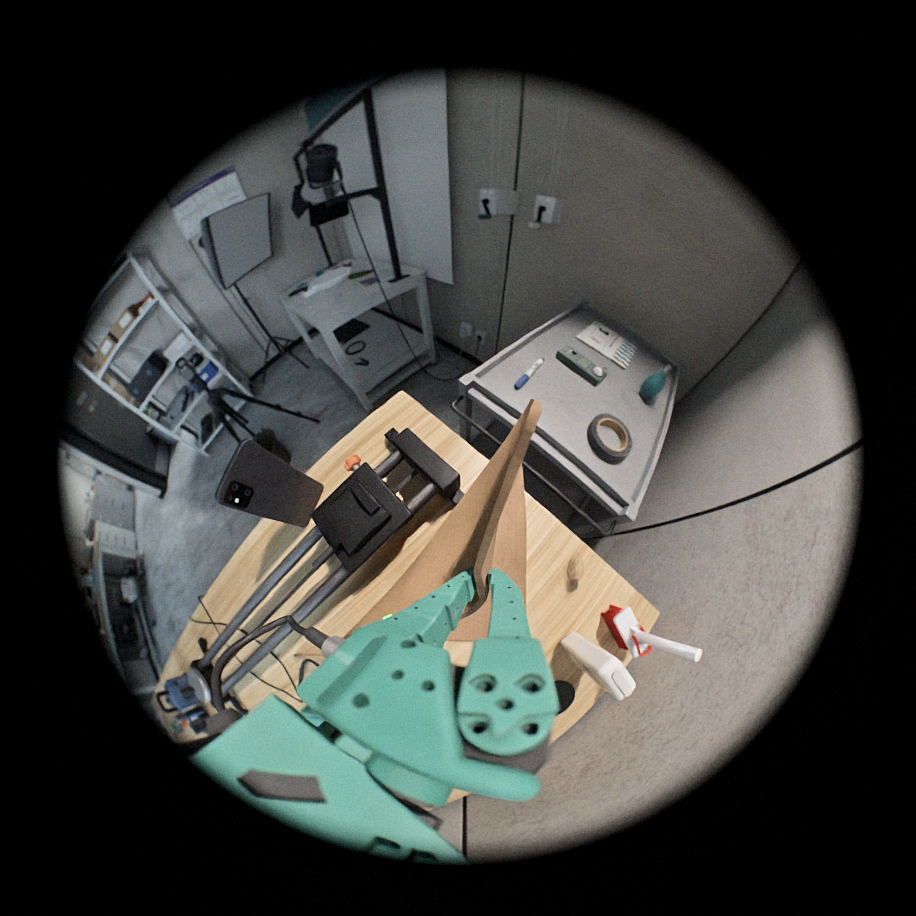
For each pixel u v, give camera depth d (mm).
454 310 1314
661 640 133
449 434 342
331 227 1169
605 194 290
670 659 145
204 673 116
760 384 201
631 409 462
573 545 273
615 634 208
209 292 770
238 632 202
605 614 222
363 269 1040
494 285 958
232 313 1088
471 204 601
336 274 933
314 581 254
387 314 1902
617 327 607
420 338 1447
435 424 350
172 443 1416
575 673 199
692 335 456
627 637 181
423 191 573
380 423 353
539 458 760
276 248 975
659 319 525
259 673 177
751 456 197
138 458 841
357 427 352
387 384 1434
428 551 205
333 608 241
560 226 501
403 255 1046
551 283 750
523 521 285
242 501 165
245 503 170
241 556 259
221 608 214
